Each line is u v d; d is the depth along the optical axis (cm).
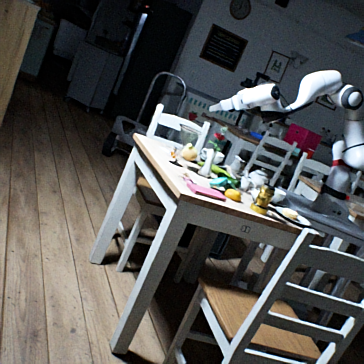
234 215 183.6
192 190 180.0
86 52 632.3
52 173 360.3
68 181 358.2
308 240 133.9
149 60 662.8
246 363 152.0
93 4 1057.7
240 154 701.8
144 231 327.3
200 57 671.5
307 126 774.5
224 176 215.2
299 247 134.5
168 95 678.8
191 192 178.6
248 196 213.4
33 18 333.1
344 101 218.4
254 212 190.2
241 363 151.6
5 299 196.3
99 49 624.0
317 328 150.2
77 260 250.8
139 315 188.7
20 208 281.2
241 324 161.3
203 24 657.5
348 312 149.3
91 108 684.3
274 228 195.4
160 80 678.3
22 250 237.6
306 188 349.1
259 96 205.9
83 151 453.5
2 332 177.8
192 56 669.1
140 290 184.5
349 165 236.7
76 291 223.1
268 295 140.4
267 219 189.5
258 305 143.4
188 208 177.8
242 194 212.1
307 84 216.9
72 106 639.1
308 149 501.2
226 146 594.0
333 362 157.1
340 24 725.4
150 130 275.6
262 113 216.3
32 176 337.4
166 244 180.5
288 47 711.7
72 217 299.5
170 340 217.3
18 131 426.5
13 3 326.0
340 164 239.8
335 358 156.4
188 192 176.8
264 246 409.5
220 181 194.9
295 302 254.1
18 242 243.3
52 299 209.4
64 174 369.2
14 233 250.4
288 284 141.0
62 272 233.5
